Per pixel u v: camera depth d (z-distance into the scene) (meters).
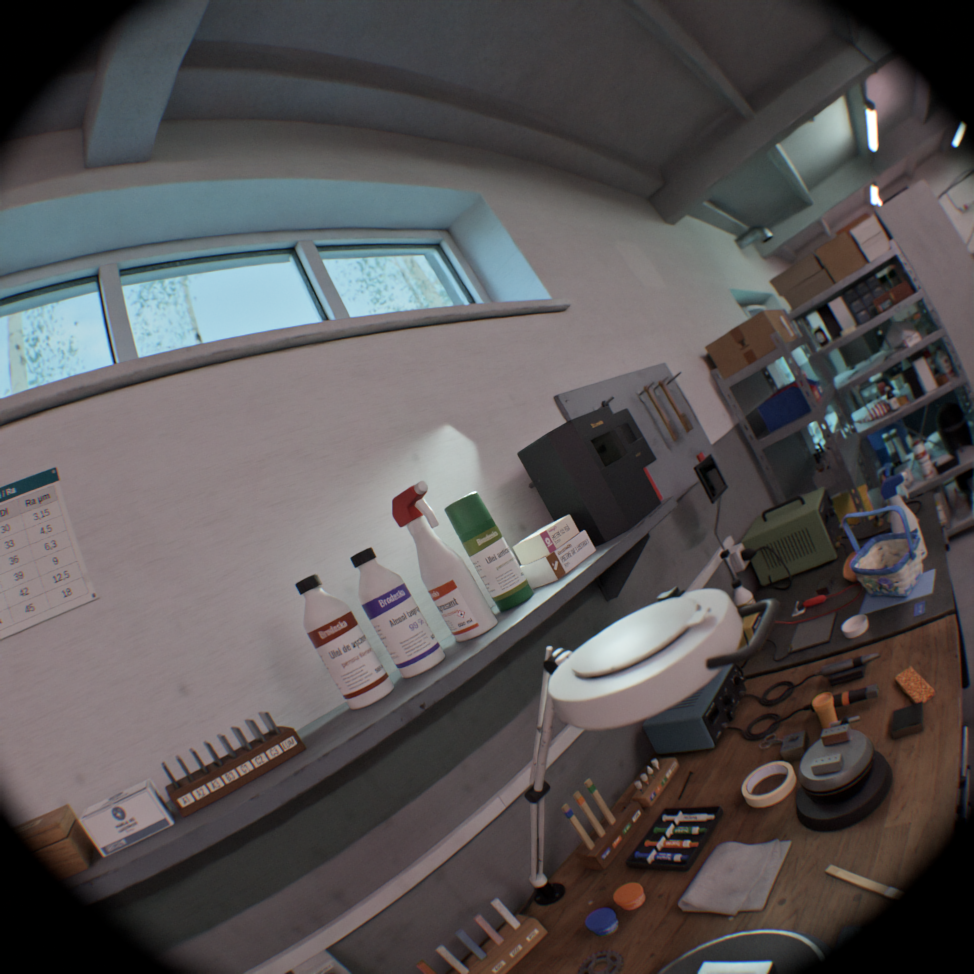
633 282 2.091
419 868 0.669
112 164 0.806
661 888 0.615
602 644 0.478
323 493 0.883
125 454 0.683
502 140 1.819
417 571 0.935
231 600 0.713
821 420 1.861
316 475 0.888
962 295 1.854
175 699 0.597
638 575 1.311
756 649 0.342
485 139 1.768
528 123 1.816
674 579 1.405
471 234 1.725
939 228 1.817
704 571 1.489
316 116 1.259
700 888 0.547
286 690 0.707
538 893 0.739
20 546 0.521
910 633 0.825
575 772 0.948
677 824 0.764
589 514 1.034
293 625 0.758
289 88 1.095
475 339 1.291
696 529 1.583
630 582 1.281
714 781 0.835
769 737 0.863
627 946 0.511
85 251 0.896
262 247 1.271
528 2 1.207
